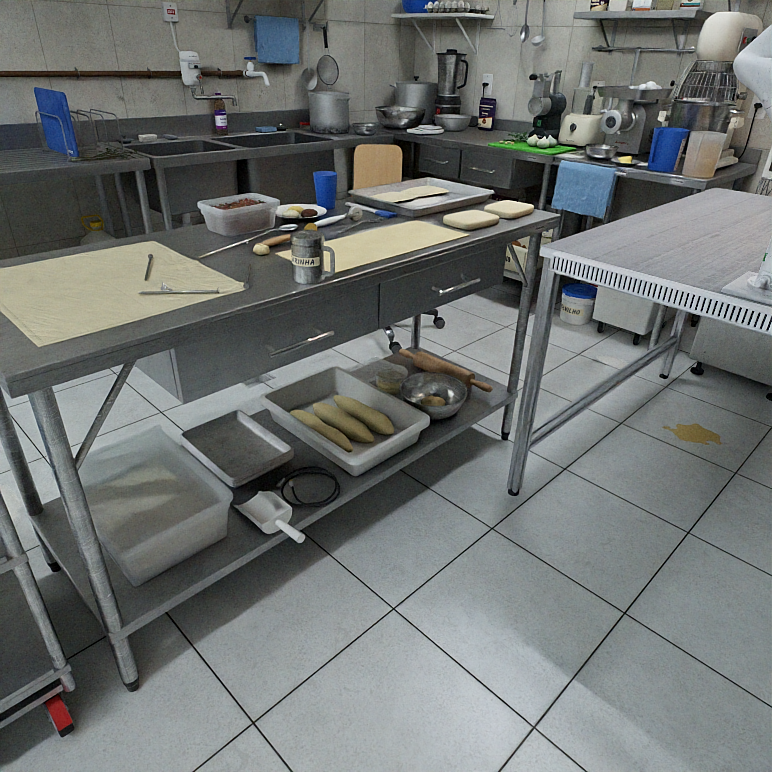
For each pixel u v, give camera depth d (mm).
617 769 1256
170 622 1541
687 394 2666
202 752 1262
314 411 1992
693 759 1279
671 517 1950
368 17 3761
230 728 1307
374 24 3813
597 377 2782
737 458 2250
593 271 1487
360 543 1806
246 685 1396
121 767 1231
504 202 1898
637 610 1619
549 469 2156
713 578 1726
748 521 1944
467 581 1689
